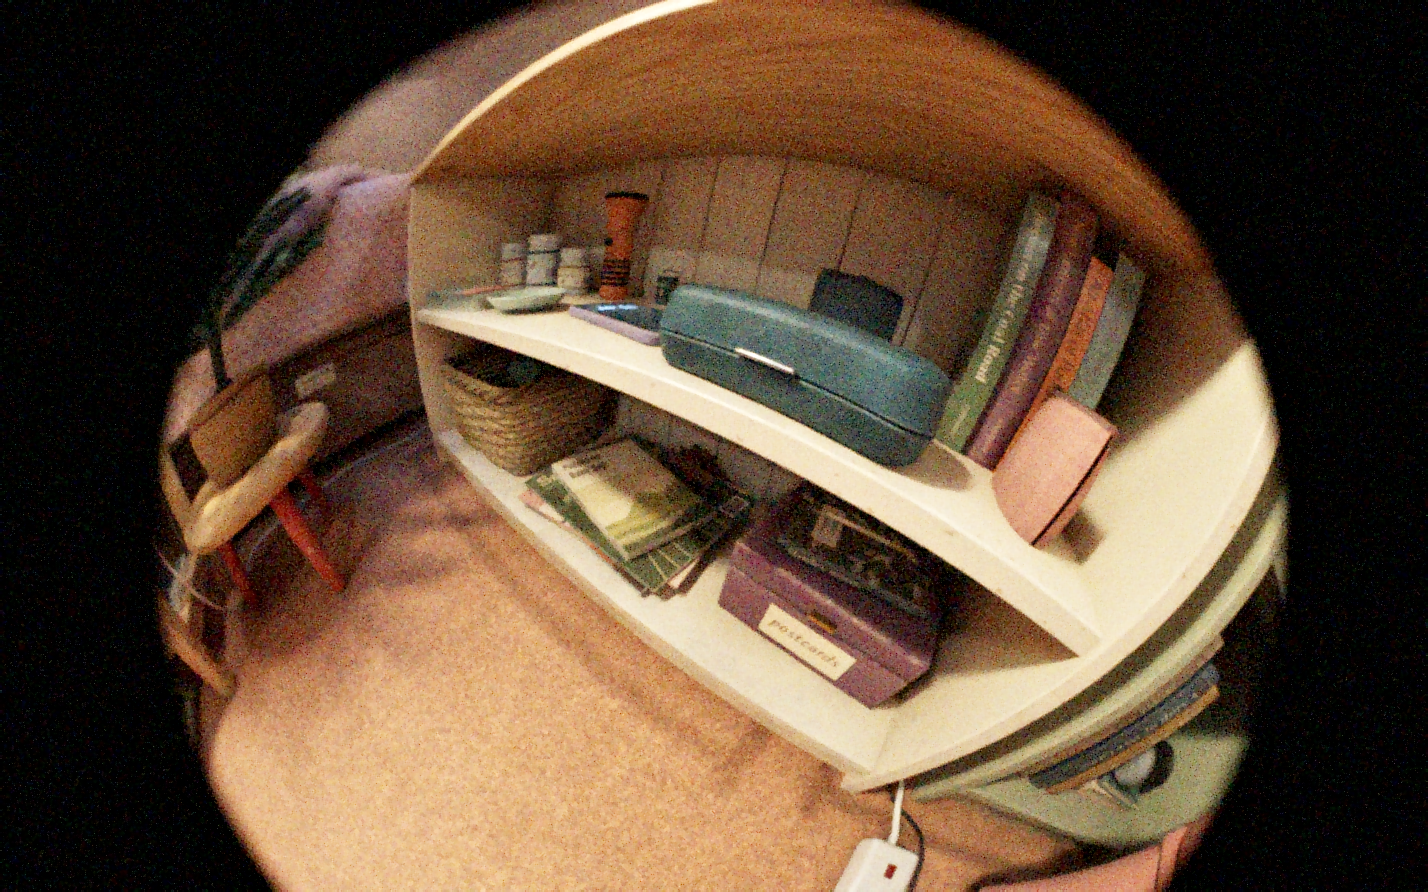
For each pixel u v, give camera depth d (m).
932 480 0.158
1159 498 0.079
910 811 0.287
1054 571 0.128
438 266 0.327
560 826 0.233
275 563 0.273
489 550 0.445
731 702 0.364
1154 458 0.086
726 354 0.163
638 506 0.420
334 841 0.097
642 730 0.327
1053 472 0.118
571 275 0.386
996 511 0.155
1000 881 0.192
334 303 0.264
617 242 0.331
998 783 0.236
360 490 0.453
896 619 0.283
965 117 0.057
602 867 0.213
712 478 0.460
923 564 0.324
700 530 0.429
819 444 0.154
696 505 0.442
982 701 0.184
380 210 0.218
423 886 0.126
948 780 0.260
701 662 0.328
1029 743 0.185
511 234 0.395
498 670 0.330
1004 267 0.129
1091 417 0.099
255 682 0.142
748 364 0.160
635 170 0.316
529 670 0.342
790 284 0.337
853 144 0.159
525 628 0.378
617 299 0.391
